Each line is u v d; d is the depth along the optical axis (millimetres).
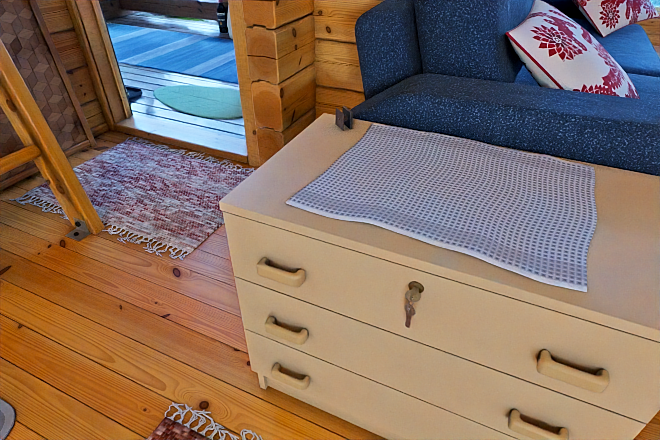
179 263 1410
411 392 761
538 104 834
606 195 711
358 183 734
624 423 589
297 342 780
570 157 826
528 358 598
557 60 941
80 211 1479
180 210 1640
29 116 1297
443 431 786
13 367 1094
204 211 1636
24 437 953
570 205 682
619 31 2073
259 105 1428
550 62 939
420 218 652
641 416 569
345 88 1543
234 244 741
